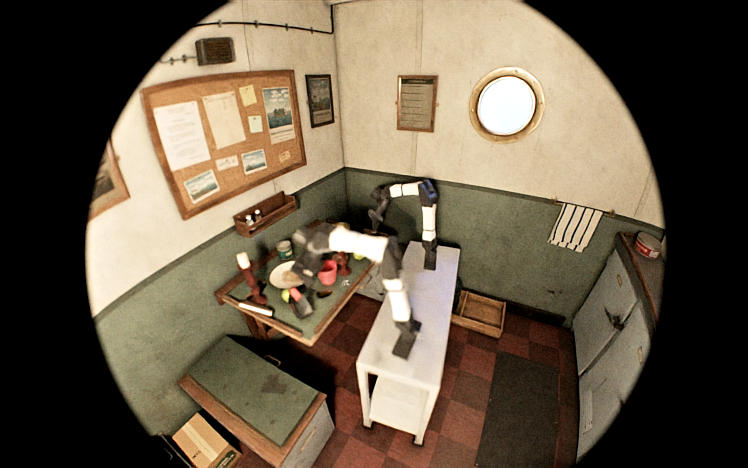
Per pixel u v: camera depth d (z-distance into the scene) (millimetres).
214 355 1270
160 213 952
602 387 1125
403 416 1254
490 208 1730
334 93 1733
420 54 1412
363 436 1360
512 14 1091
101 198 718
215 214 1188
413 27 1345
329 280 1297
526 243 1737
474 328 1930
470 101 1431
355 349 1836
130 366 927
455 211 1861
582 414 1219
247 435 983
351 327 1998
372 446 1316
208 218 1159
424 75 1458
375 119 1764
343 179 2127
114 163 726
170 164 927
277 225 1586
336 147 1928
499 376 1621
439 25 1284
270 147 1367
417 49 1404
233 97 1086
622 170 1230
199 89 936
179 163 960
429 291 1286
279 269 1413
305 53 1393
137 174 831
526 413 1409
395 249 841
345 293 1231
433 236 1404
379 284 2084
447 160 1693
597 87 1087
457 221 1895
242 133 1187
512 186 1587
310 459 1175
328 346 1860
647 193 1201
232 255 1337
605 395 1065
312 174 1762
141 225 892
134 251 887
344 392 1577
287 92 1356
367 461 1253
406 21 1341
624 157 1191
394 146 1809
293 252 1567
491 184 1643
